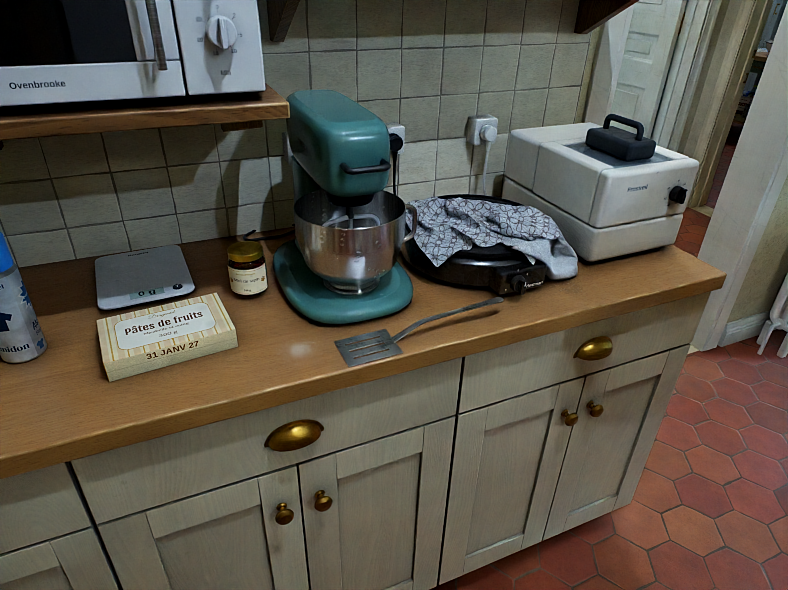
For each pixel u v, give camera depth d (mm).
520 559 1579
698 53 3491
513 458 1264
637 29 3788
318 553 1126
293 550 1088
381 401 981
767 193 2073
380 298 1006
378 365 907
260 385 847
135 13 707
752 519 1714
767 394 2222
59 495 803
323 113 904
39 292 1059
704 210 3901
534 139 1294
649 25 3695
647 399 1382
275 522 1025
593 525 1681
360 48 1203
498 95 1401
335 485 1043
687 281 1164
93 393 821
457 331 984
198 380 853
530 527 1447
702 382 2276
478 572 1542
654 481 1831
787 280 2338
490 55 1337
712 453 1944
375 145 867
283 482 981
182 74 765
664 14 3576
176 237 1243
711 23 3403
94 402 805
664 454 1934
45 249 1144
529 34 1352
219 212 1255
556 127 1390
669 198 1192
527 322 1015
